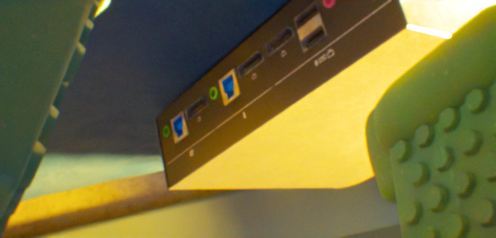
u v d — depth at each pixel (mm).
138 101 317
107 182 605
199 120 302
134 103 318
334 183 383
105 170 402
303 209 567
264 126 265
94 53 265
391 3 216
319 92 244
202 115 300
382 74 241
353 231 558
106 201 599
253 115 270
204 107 299
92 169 395
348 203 567
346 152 327
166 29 260
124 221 569
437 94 75
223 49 286
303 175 350
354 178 382
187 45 276
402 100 80
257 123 267
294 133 282
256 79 270
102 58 270
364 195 570
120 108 320
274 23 263
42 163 365
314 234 558
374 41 220
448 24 226
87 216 594
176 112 318
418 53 230
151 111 332
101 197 600
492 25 70
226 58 288
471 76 71
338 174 365
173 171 317
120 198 599
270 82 262
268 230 561
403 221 77
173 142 318
